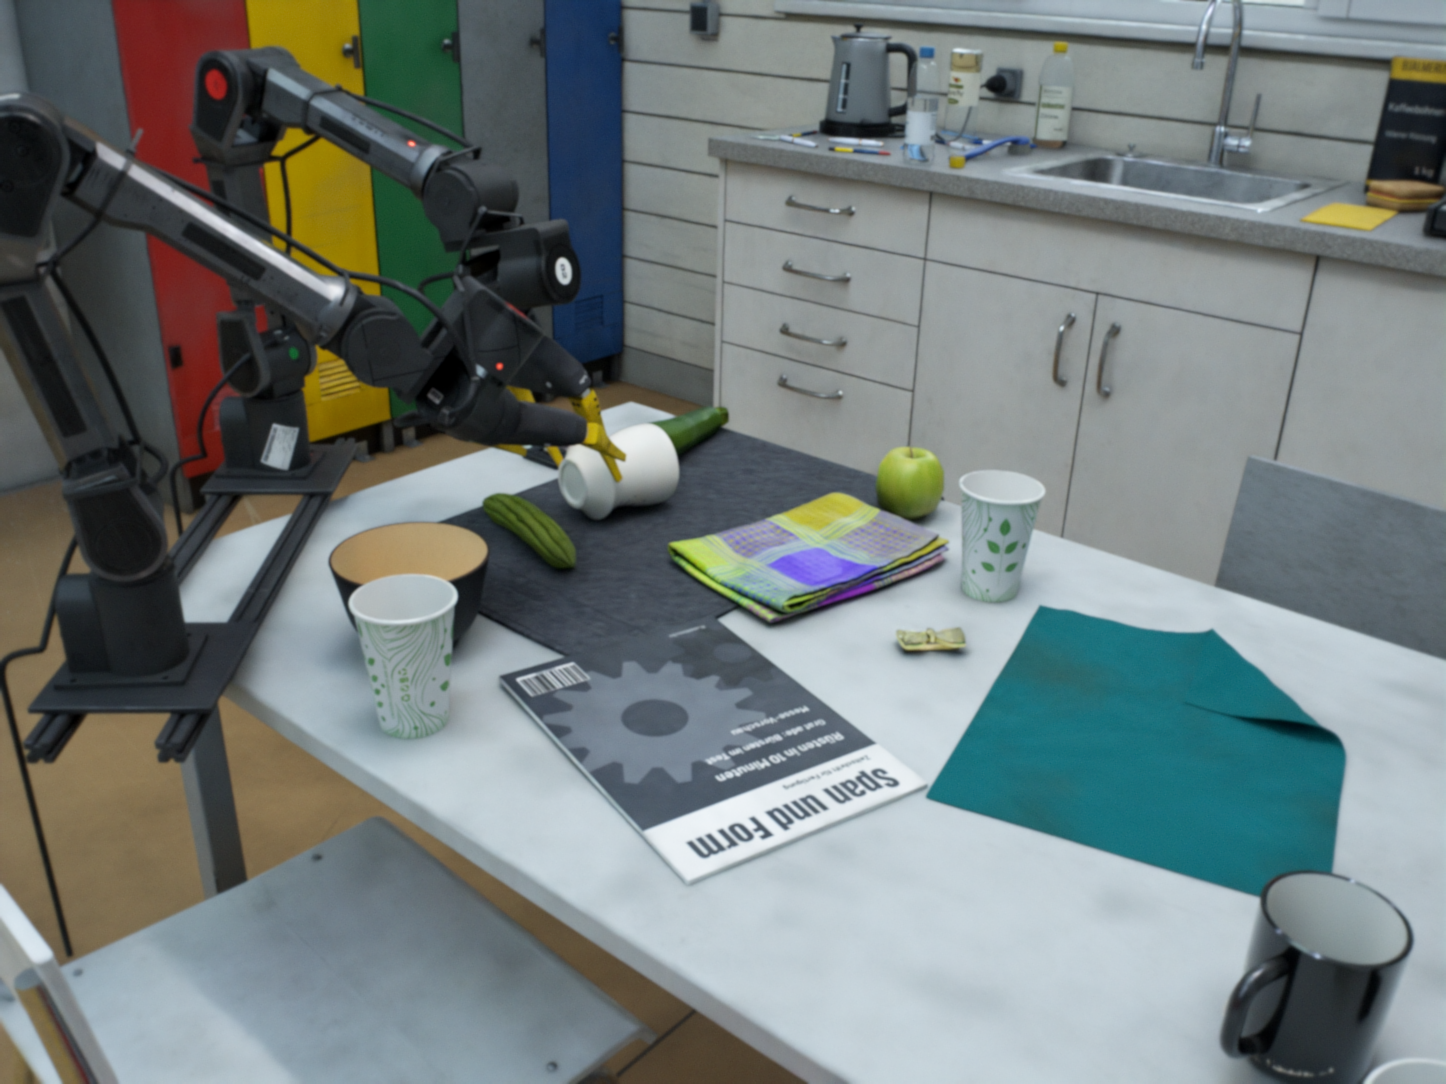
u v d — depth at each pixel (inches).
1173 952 31.97
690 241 151.63
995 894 33.79
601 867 34.33
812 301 114.19
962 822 36.56
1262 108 106.69
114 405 127.80
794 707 41.35
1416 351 83.72
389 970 46.44
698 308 154.04
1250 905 33.64
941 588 49.91
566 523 53.98
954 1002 30.26
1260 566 57.75
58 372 35.80
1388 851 35.83
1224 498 95.28
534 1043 43.50
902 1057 28.70
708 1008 30.64
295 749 89.39
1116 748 40.10
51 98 116.98
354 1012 44.61
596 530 53.43
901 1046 28.99
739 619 47.15
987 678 43.84
